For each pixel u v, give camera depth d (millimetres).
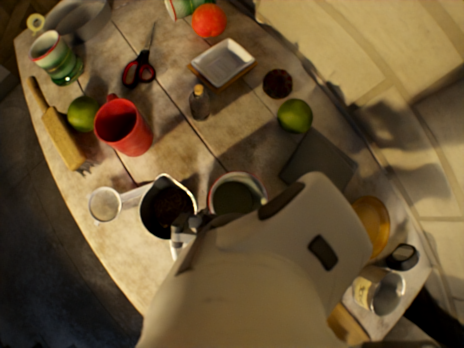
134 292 337
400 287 329
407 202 427
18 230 1026
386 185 435
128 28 435
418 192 377
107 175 370
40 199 1093
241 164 403
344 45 337
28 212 1063
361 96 386
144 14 448
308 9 341
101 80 403
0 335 807
